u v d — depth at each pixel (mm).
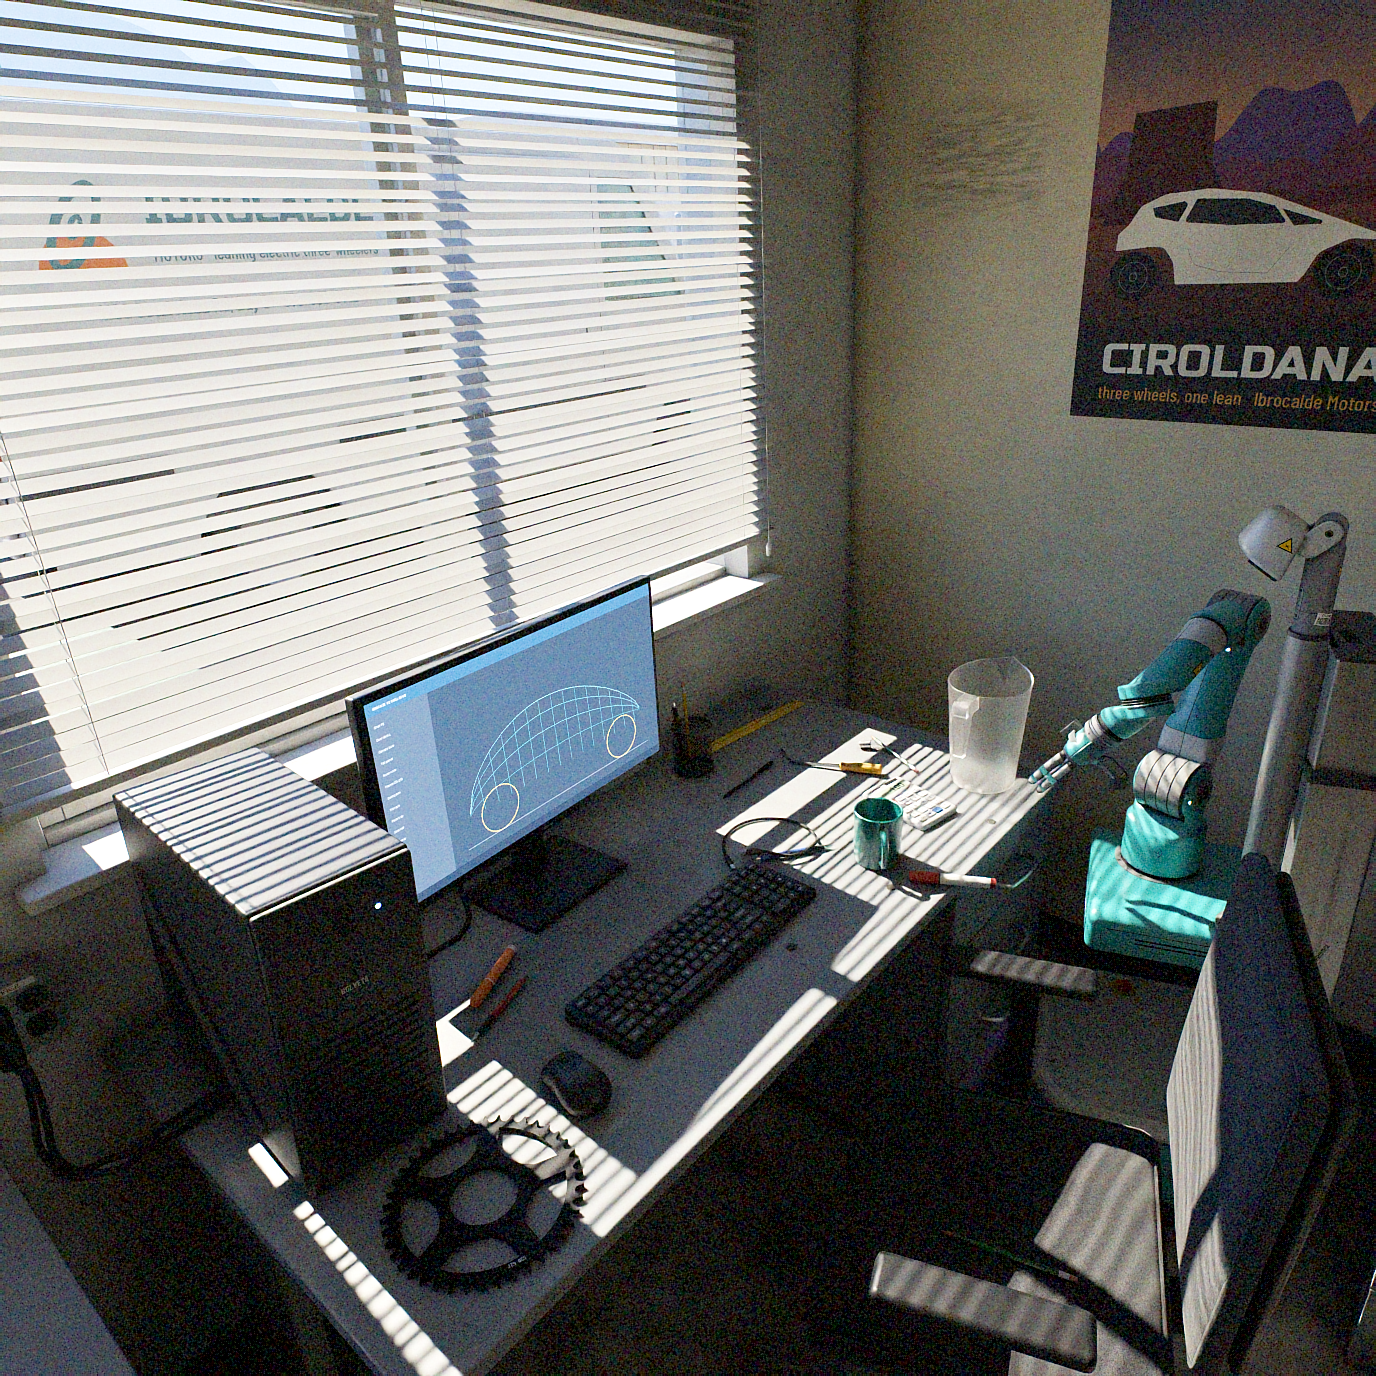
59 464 1129
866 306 2310
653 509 1907
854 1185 1419
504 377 1568
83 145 1081
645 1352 1665
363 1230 1071
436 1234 1062
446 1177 1120
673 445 1915
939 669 2506
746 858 1695
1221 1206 1041
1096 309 1986
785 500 2293
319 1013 1036
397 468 1464
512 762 1498
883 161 2171
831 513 2454
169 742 1297
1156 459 2005
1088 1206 1362
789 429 2242
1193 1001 1318
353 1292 1006
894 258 2228
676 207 1778
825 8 2012
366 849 1069
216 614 1302
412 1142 1176
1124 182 1880
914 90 2078
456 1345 952
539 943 1509
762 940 1474
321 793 1191
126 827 1196
